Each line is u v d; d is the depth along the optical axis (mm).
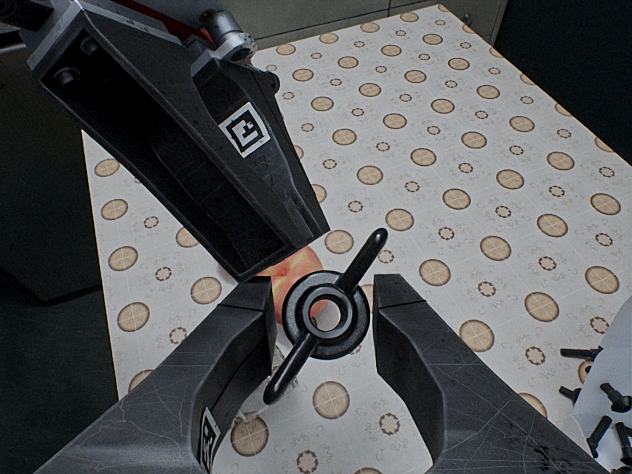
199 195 142
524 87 716
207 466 106
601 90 983
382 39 812
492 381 102
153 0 141
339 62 775
